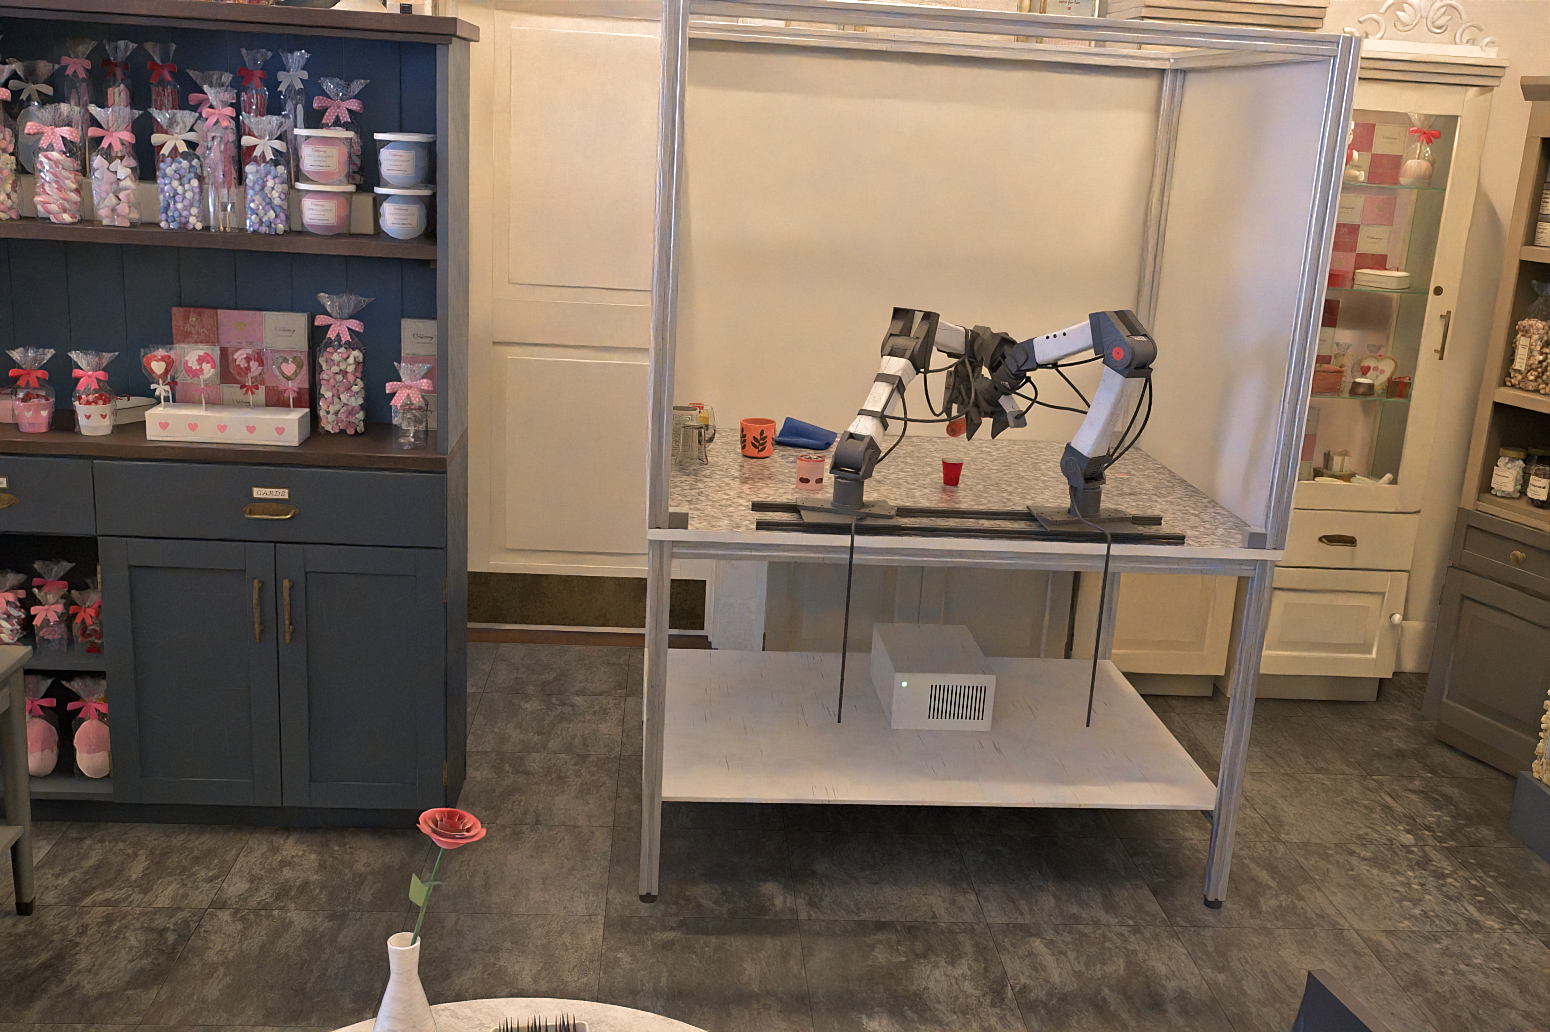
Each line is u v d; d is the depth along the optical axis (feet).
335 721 10.885
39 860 10.597
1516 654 13.200
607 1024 4.968
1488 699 13.497
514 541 15.444
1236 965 10.173
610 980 9.561
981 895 10.897
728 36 12.035
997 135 12.544
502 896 10.489
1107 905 10.863
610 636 15.712
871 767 11.115
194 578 10.541
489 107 14.313
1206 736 14.054
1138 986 9.851
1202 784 11.165
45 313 11.019
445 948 9.808
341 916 10.113
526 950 9.841
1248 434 10.851
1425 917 10.964
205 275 11.023
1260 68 10.864
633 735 13.306
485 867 10.871
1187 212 12.235
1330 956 10.358
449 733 11.134
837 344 12.892
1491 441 13.565
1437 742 14.244
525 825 11.536
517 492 15.312
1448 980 10.145
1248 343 10.908
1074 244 12.837
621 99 14.378
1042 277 12.888
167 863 10.661
